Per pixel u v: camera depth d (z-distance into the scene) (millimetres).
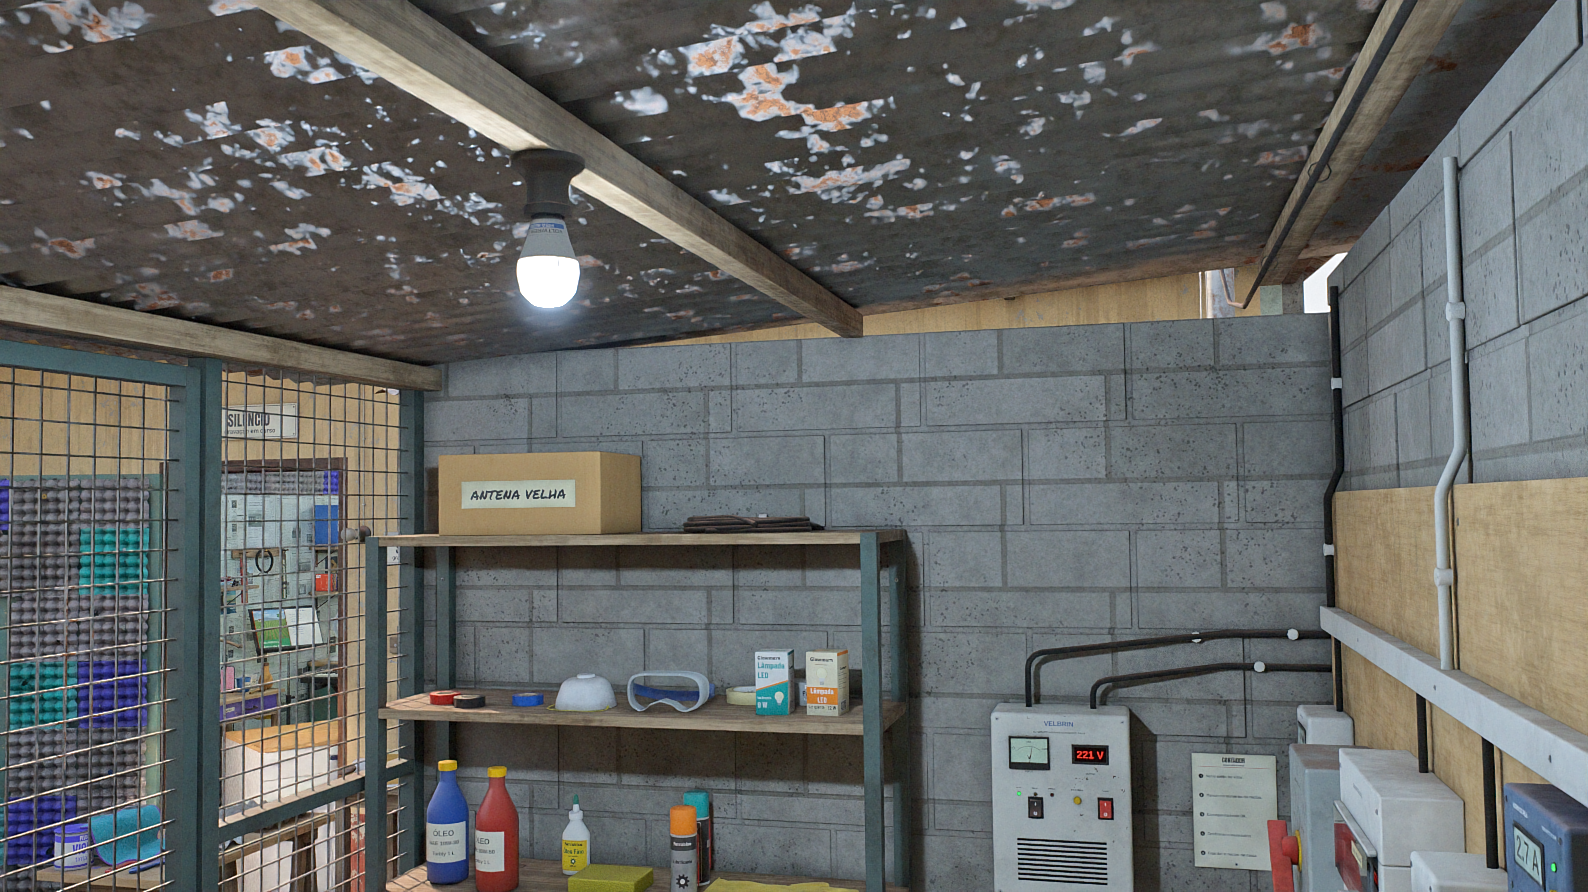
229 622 8302
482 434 2811
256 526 8581
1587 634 978
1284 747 2346
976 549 2512
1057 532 2472
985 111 1413
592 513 2439
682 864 2389
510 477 2478
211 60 1075
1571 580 1011
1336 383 2209
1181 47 1279
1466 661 1345
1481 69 1419
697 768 2646
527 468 2472
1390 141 1664
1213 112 1493
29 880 5641
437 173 1441
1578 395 1040
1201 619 2394
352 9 904
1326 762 1819
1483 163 1296
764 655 2377
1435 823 1374
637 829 2676
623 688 2696
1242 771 2360
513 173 1484
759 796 2608
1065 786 2326
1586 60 995
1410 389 1673
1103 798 2305
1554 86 1071
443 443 2840
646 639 2692
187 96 1159
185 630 2128
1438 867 1223
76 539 5703
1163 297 4705
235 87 1146
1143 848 2405
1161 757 2403
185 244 1685
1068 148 1557
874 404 2580
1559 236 1069
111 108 1175
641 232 1787
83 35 1010
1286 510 2363
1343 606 2148
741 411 2655
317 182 1461
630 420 2719
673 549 2679
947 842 2503
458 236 1754
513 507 2474
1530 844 996
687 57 1182
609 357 2738
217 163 1341
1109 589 2441
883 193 1694
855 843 2552
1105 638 2438
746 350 2658
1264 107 1482
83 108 1177
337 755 5955
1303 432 2361
